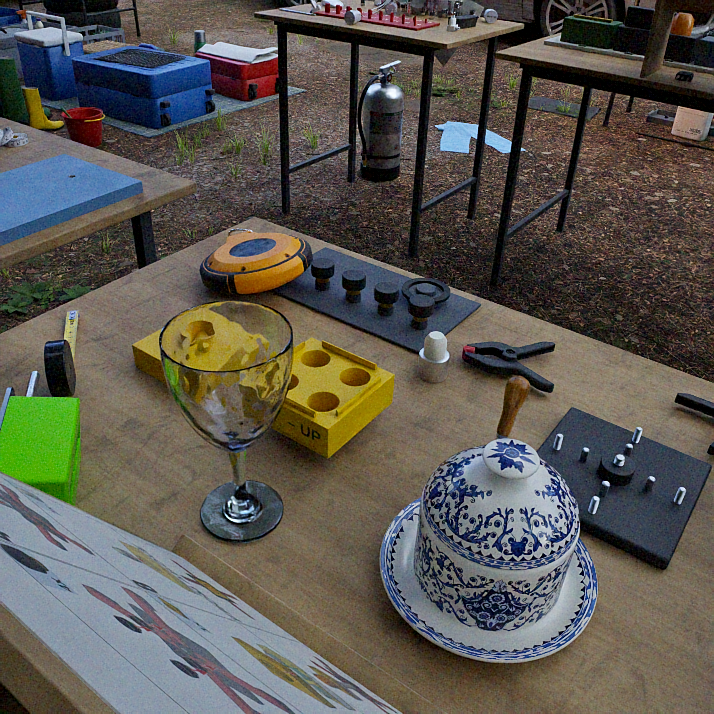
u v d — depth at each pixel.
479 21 2.470
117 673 0.160
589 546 0.527
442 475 0.455
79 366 0.696
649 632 0.466
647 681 0.437
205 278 0.794
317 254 0.904
